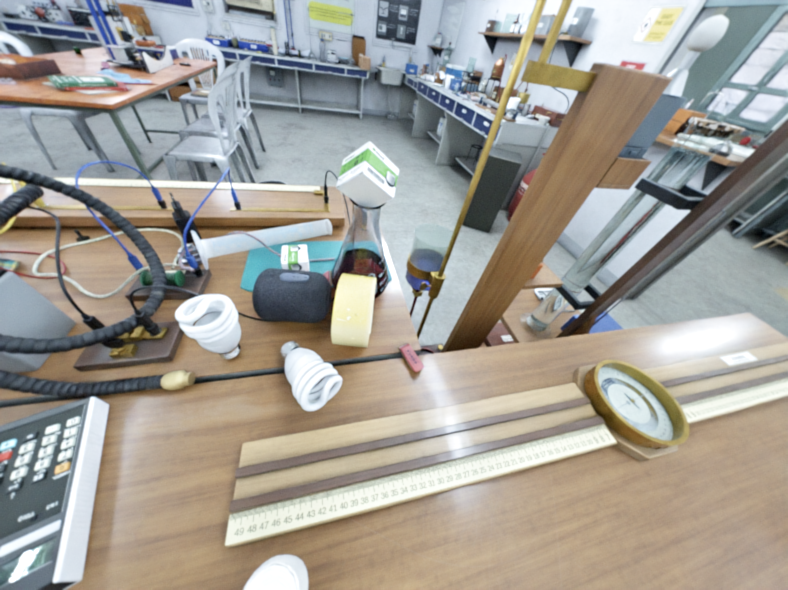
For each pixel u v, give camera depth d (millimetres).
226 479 255
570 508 274
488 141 389
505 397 332
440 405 336
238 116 2211
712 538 271
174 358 334
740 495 304
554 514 269
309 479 246
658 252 529
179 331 349
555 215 458
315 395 314
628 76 313
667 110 369
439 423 299
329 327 400
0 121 2642
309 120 4166
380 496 244
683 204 463
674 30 1487
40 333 304
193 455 265
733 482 314
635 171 423
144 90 1390
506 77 2847
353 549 232
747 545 270
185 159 1642
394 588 218
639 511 280
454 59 3889
